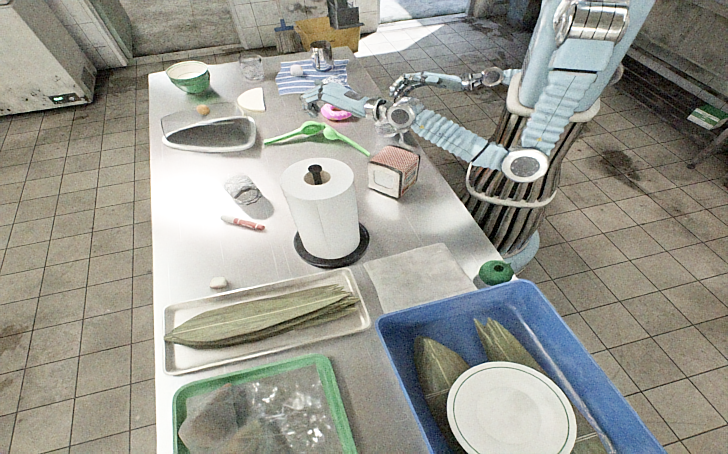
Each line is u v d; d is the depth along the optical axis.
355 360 0.802
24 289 1.827
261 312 0.835
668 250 1.888
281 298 0.861
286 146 1.249
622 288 1.761
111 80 3.019
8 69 2.419
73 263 1.916
